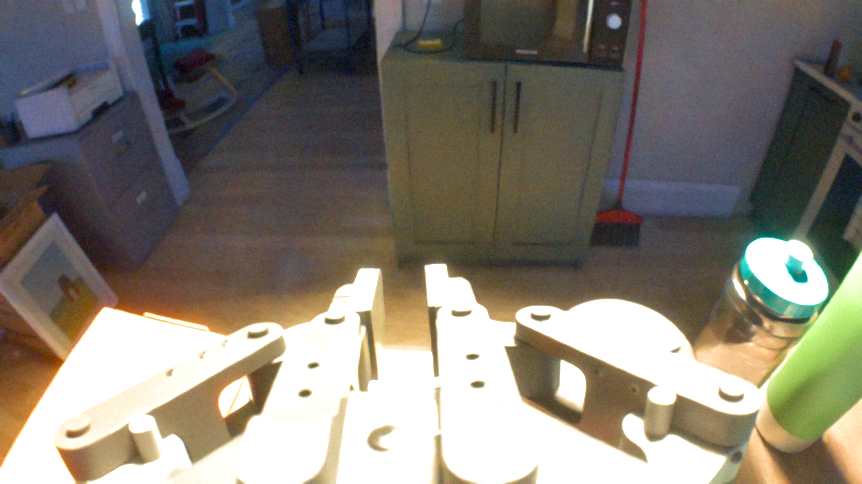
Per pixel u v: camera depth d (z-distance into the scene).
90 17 1.491
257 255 1.888
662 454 0.063
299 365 0.075
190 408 0.075
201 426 0.077
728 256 1.852
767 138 1.790
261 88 3.577
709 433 0.062
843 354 0.234
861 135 1.155
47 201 1.548
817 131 1.461
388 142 1.441
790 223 1.681
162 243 1.953
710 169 1.928
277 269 1.819
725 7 1.436
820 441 0.302
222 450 0.060
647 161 1.926
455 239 1.705
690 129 1.804
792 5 1.373
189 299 1.671
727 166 1.909
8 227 1.001
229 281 1.758
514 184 1.528
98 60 1.532
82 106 1.403
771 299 0.237
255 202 2.210
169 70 4.378
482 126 1.393
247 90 3.564
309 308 1.652
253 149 2.676
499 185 1.533
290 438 0.052
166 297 1.674
